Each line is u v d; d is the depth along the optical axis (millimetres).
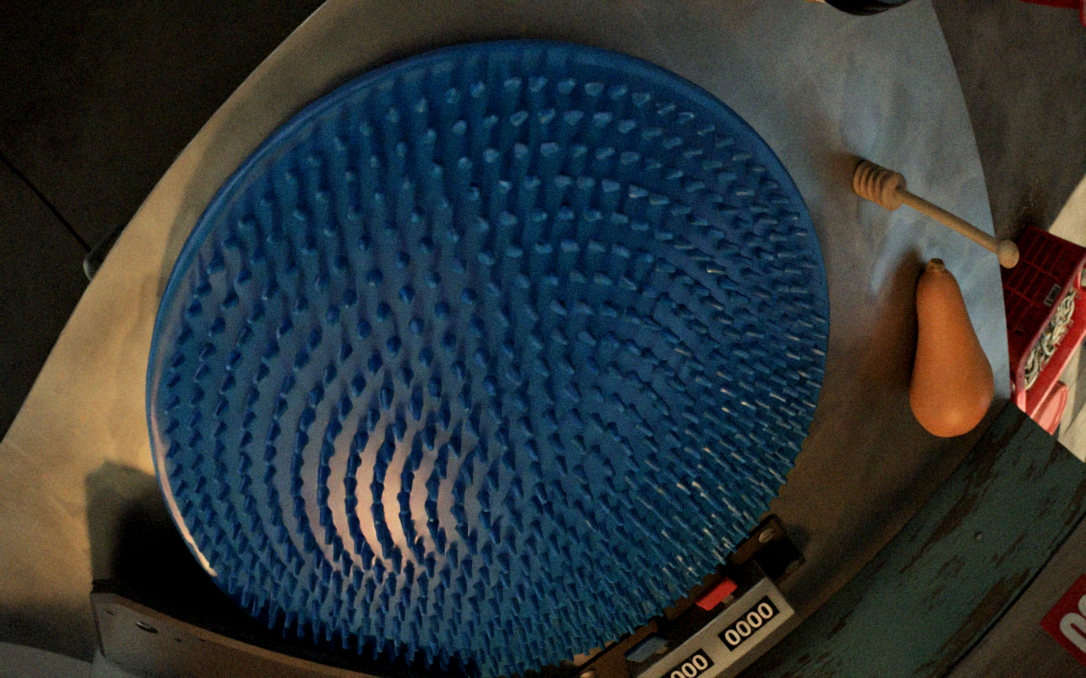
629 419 252
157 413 207
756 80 264
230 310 197
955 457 492
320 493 223
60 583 250
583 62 207
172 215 207
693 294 245
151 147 847
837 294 340
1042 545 392
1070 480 403
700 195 236
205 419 209
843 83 280
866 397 392
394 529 241
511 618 287
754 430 296
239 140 206
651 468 270
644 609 351
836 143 294
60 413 217
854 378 378
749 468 302
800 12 255
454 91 188
